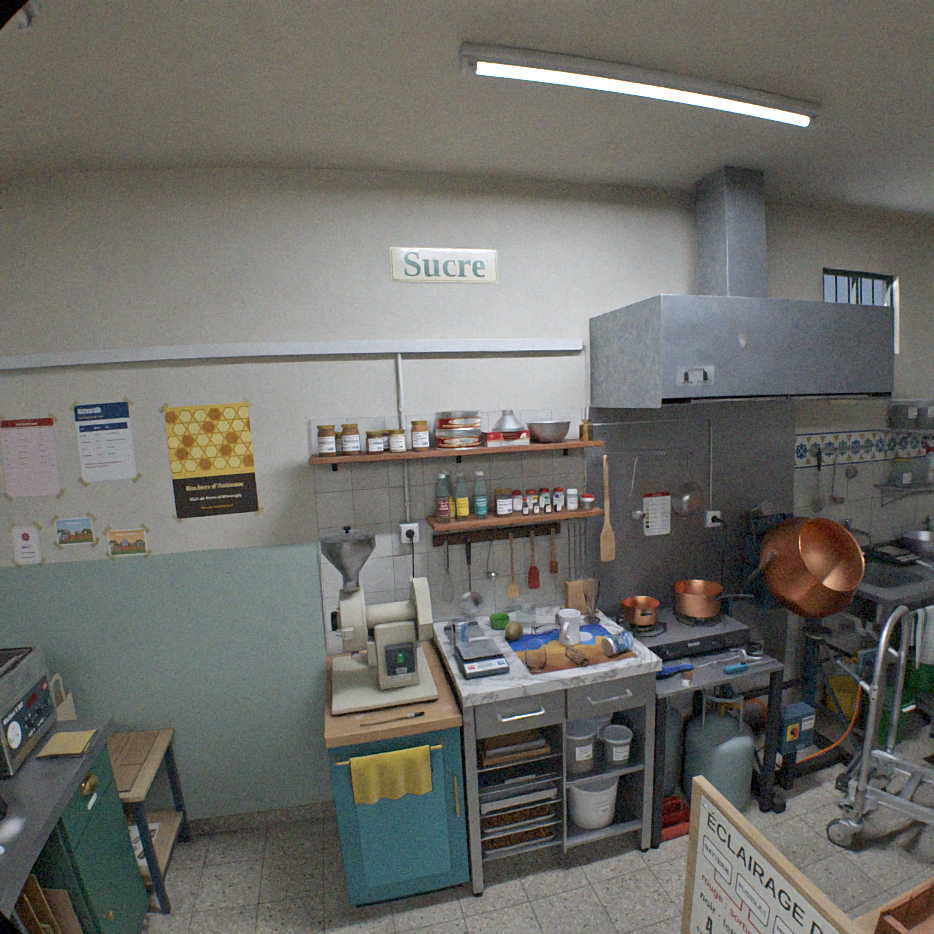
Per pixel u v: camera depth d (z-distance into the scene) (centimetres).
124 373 207.9
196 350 211.0
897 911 88.4
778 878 59.0
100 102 149.3
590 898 199.1
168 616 221.8
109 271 202.2
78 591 211.2
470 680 197.5
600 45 143.5
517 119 186.4
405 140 199.0
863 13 121.0
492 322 244.7
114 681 218.2
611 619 265.7
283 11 121.7
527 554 260.2
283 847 228.1
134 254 204.0
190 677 226.6
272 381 223.4
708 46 142.7
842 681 310.0
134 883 173.0
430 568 248.5
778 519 278.4
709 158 221.0
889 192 251.8
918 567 289.9
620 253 257.0
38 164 181.7
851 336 223.5
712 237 240.4
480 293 241.9
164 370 211.9
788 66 150.4
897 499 321.2
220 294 214.4
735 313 207.0
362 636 193.3
